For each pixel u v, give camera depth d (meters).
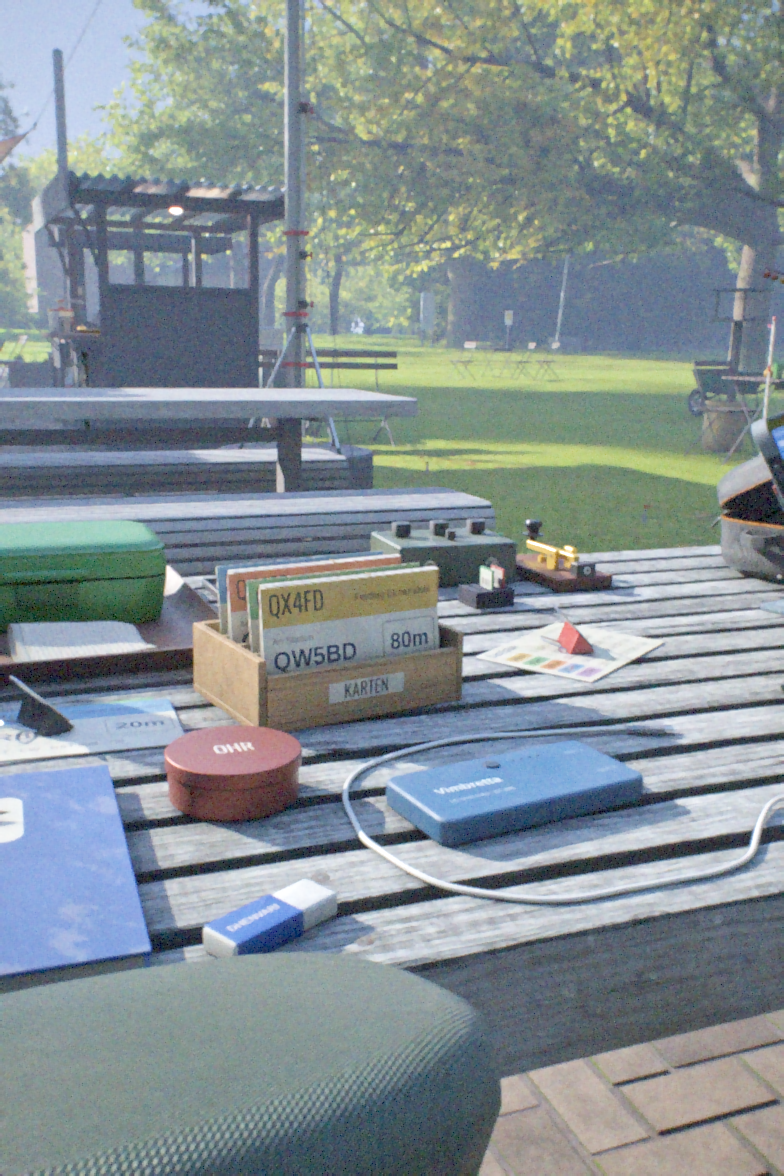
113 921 0.484
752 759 0.719
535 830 0.609
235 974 0.328
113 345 8.090
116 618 0.986
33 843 0.555
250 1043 0.258
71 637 0.907
